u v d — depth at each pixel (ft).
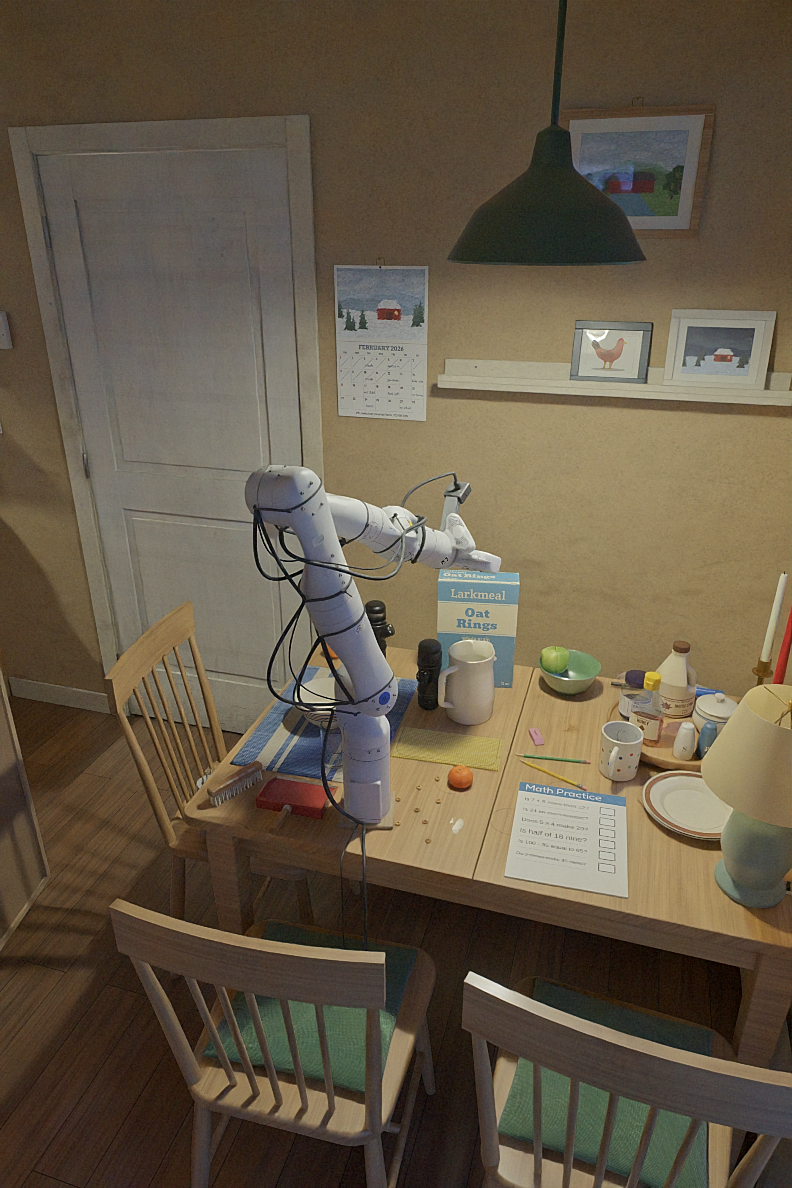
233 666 9.932
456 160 6.899
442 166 6.950
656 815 5.122
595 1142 4.226
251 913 5.825
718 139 6.299
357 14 6.671
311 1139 5.771
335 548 4.175
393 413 7.959
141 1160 5.643
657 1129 4.278
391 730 6.111
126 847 8.490
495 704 6.463
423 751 5.862
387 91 6.838
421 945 7.326
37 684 10.992
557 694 6.599
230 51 7.070
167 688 10.384
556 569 8.150
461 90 6.675
